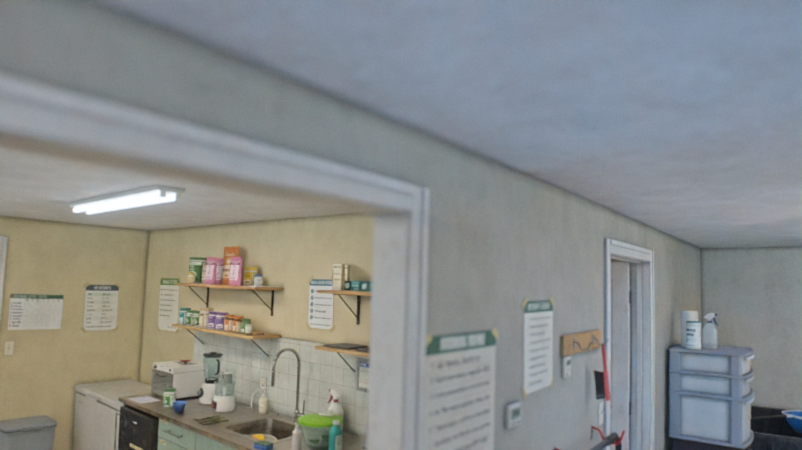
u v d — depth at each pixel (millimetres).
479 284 1780
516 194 2029
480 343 1767
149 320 5016
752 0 777
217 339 4233
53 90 772
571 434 2389
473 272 1753
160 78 928
